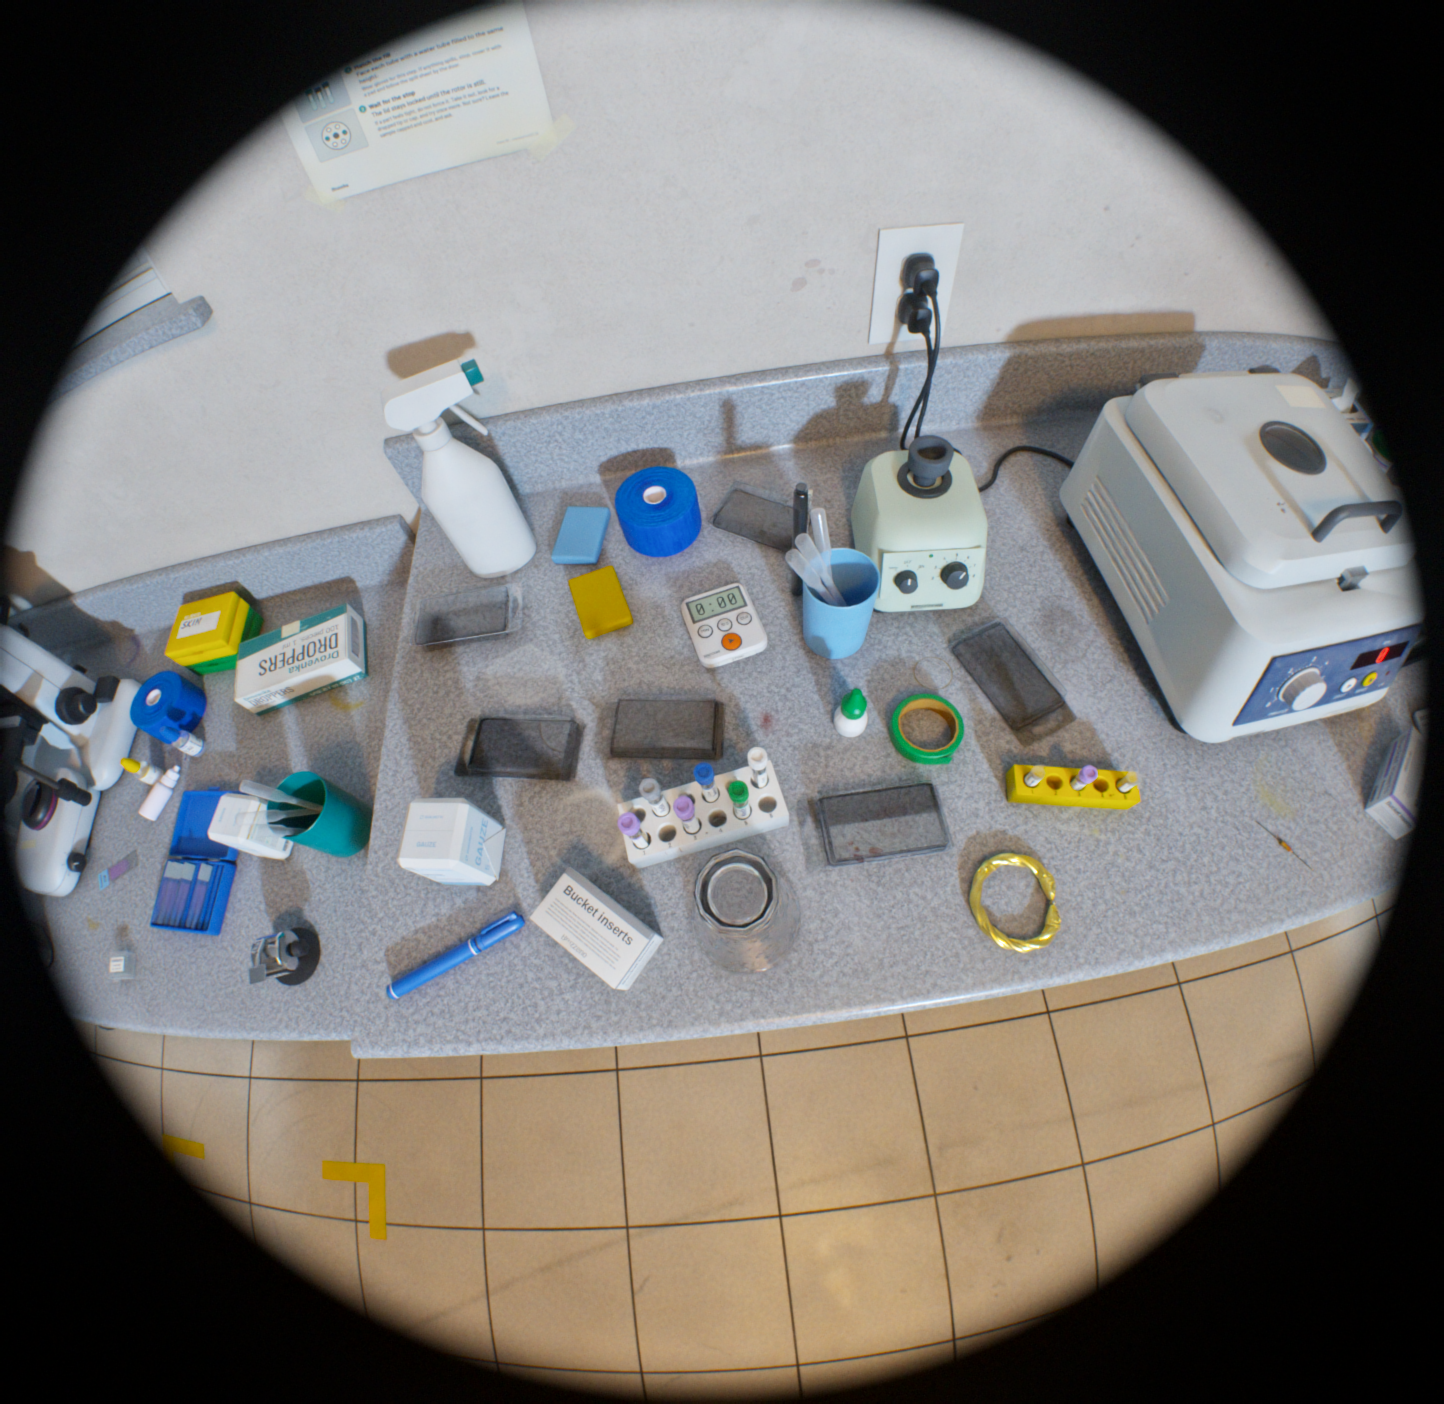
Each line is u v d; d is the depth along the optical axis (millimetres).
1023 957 475
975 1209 1052
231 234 476
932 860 519
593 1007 493
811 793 557
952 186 522
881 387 697
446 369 525
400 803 595
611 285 585
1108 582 586
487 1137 1200
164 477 699
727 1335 989
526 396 685
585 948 472
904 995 473
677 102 449
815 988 483
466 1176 1166
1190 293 619
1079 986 1217
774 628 643
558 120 451
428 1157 1187
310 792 681
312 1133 1220
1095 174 507
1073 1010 1197
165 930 677
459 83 411
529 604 692
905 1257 1027
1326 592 429
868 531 601
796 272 591
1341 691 467
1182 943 462
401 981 502
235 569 833
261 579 859
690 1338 991
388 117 423
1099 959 466
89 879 718
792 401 704
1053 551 652
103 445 636
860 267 591
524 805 581
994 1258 1003
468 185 486
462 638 655
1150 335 663
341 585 894
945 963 480
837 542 687
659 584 686
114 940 675
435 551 746
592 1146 1178
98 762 757
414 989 512
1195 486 460
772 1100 1189
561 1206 1128
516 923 518
